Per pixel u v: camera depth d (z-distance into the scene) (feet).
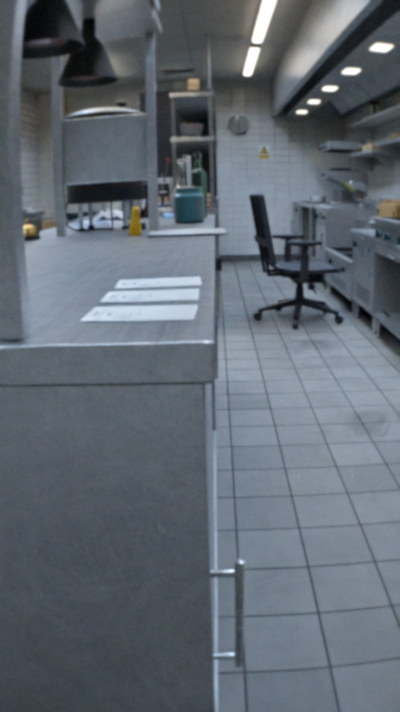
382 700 3.277
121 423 1.685
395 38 9.553
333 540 5.339
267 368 10.623
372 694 3.358
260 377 10.139
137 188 6.256
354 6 8.294
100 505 1.775
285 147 24.043
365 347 11.821
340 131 23.765
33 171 23.434
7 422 1.690
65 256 3.851
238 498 6.199
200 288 2.415
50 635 1.974
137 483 1.747
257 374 10.303
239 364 10.901
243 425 8.133
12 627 1.970
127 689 2.070
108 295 2.312
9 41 1.380
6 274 1.598
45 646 1.997
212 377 1.623
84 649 1.992
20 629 1.971
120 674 2.037
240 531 5.570
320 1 10.962
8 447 1.716
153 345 1.595
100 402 1.665
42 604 1.920
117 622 1.937
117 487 1.753
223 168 24.365
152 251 3.907
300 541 5.357
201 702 2.090
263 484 6.483
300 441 7.562
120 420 1.682
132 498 1.765
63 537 1.818
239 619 2.205
